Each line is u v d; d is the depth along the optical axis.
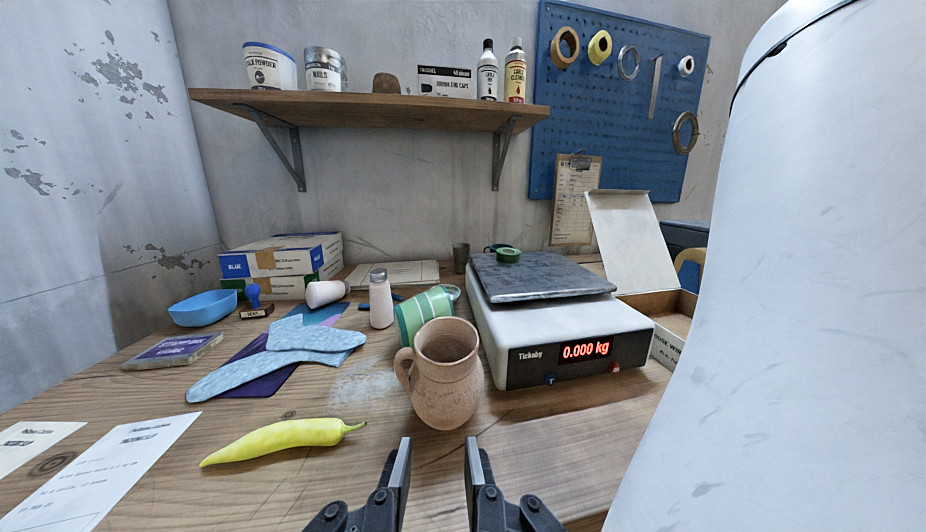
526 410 0.292
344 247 0.818
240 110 0.539
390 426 0.269
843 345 0.073
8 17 0.341
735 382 0.091
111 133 0.471
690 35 0.831
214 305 0.445
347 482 0.214
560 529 0.075
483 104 0.567
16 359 0.347
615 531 0.106
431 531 0.183
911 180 0.075
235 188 0.712
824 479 0.064
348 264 0.834
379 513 0.078
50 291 0.385
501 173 0.853
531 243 0.942
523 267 0.483
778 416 0.077
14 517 0.172
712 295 0.119
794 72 0.116
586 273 0.451
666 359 0.355
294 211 0.760
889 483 0.057
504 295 0.359
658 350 0.369
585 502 0.201
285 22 0.636
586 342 0.302
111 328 0.466
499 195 0.872
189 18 0.593
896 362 0.065
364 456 0.237
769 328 0.090
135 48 0.511
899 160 0.078
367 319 0.491
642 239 0.537
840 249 0.081
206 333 0.404
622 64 0.814
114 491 0.194
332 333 0.413
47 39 0.381
